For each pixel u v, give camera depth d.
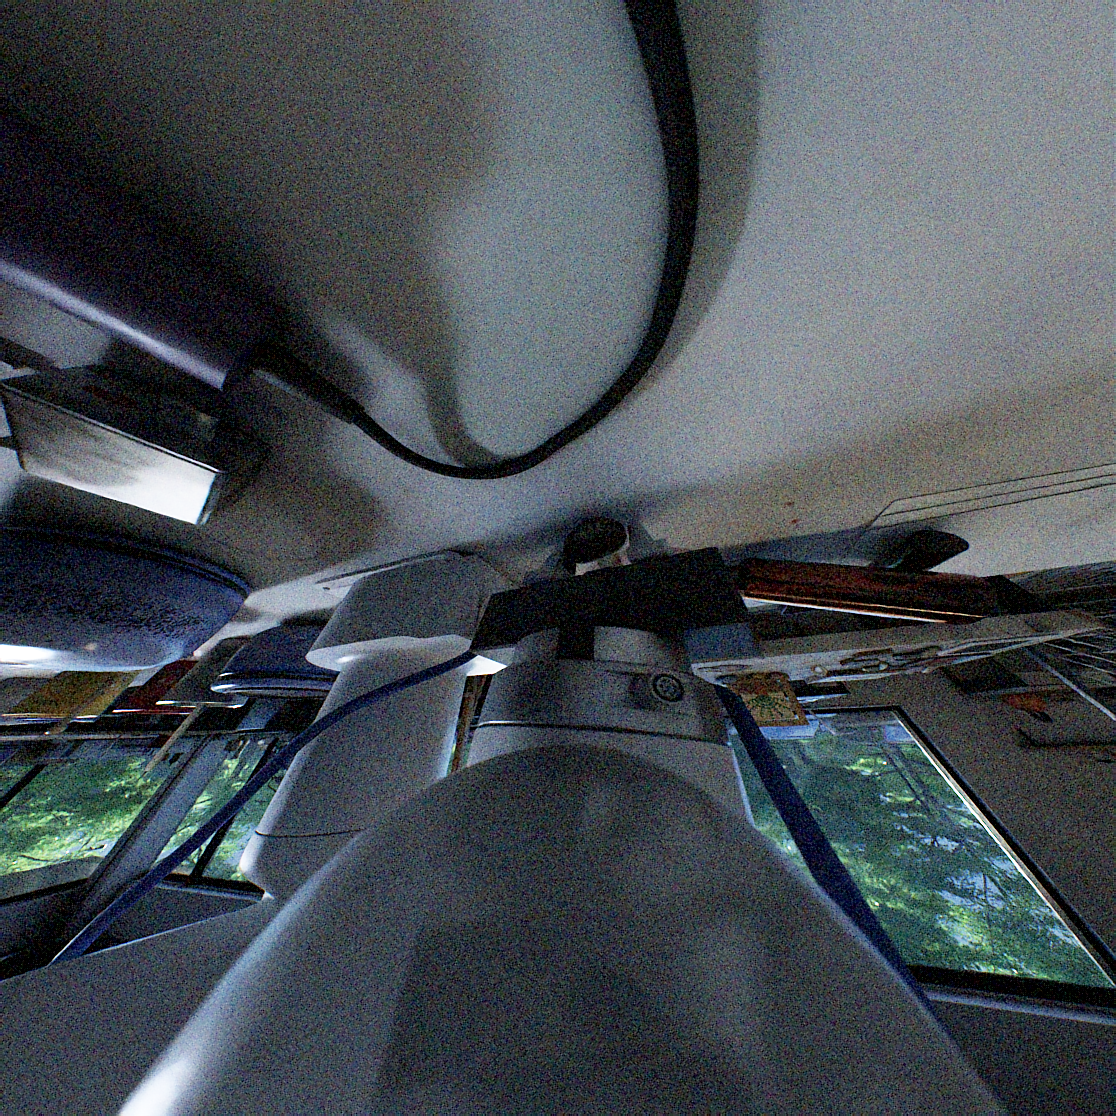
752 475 0.144
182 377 0.097
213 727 2.630
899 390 0.109
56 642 0.136
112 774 7.257
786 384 0.106
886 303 0.086
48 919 3.290
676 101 0.054
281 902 0.109
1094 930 1.694
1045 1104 1.443
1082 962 10.909
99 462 0.096
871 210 0.070
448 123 0.058
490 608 0.144
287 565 0.201
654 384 0.104
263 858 0.115
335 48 0.052
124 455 0.094
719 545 0.198
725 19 0.051
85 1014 0.080
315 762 0.138
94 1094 0.071
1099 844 1.873
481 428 0.116
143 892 0.112
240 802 0.124
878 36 0.052
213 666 0.306
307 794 0.128
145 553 0.165
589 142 0.061
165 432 0.095
